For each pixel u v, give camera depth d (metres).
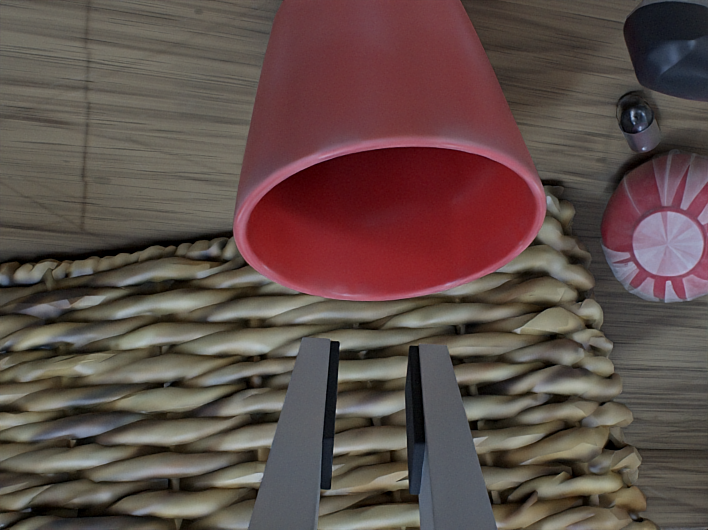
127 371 0.446
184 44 0.363
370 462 0.411
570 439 0.397
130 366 0.446
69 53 0.362
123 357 0.450
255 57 0.373
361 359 0.439
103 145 0.414
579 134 0.437
